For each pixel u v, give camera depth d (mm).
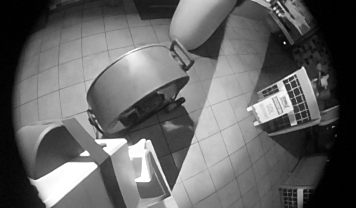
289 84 1425
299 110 1357
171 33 1592
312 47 2350
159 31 1697
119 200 57
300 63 2885
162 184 301
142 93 627
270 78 2234
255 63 2180
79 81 1218
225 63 1899
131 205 70
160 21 1759
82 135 54
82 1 1411
